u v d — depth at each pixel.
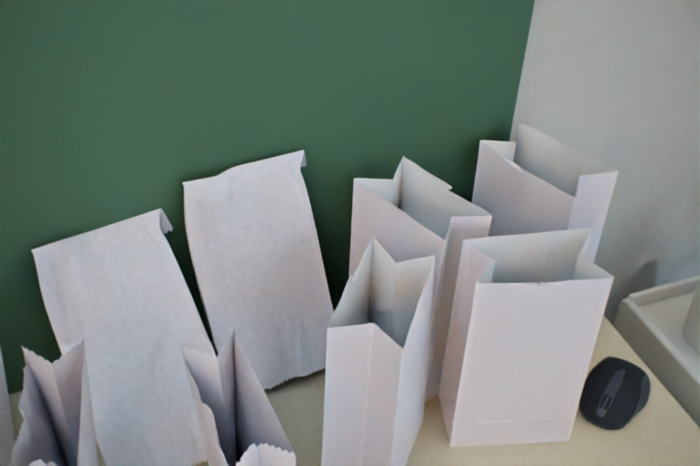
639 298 1.378
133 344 1.045
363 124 1.108
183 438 1.049
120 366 1.039
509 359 1.040
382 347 0.922
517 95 1.170
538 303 0.986
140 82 0.971
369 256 1.015
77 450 0.902
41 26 0.901
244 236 1.081
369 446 1.025
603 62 1.216
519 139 1.192
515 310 0.991
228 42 0.980
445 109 1.140
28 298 1.087
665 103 1.303
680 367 1.283
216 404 0.885
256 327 1.125
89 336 1.032
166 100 0.995
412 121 1.133
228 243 1.071
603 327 1.280
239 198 1.069
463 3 1.057
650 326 1.328
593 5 1.153
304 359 1.163
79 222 1.049
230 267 1.084
